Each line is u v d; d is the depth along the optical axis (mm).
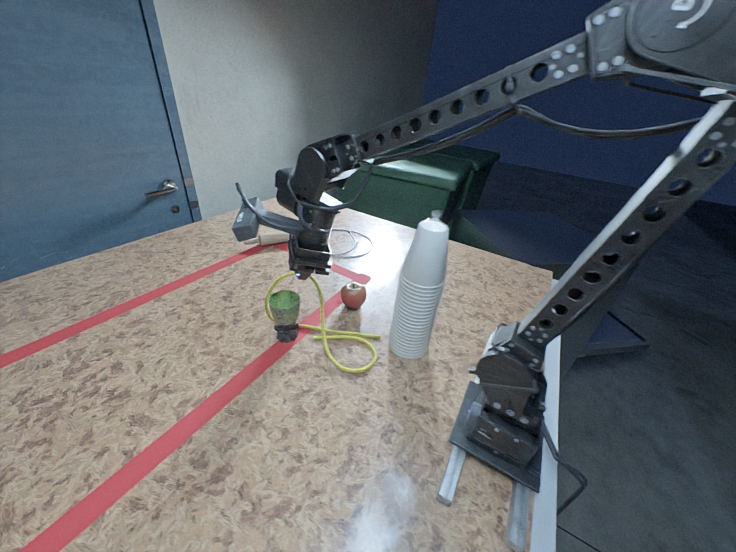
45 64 807
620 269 308
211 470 433
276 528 385
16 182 833
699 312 2602
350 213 1345
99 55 891
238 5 1182
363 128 2236
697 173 251
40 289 725
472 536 397
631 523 1207
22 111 800
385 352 659
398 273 946
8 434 448
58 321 644
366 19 1859
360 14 1798
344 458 465
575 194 5775
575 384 1789
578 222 4361
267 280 846
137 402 509
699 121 281
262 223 504
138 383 539
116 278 789
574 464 1386
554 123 326
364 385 581
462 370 636
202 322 683
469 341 714
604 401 1704
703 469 1424
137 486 409
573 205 5103
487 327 764
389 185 1708
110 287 756
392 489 435
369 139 403
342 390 567
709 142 240
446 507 422
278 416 512
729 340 2303
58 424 467
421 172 1592
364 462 462
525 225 1561
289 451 466
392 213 1792
